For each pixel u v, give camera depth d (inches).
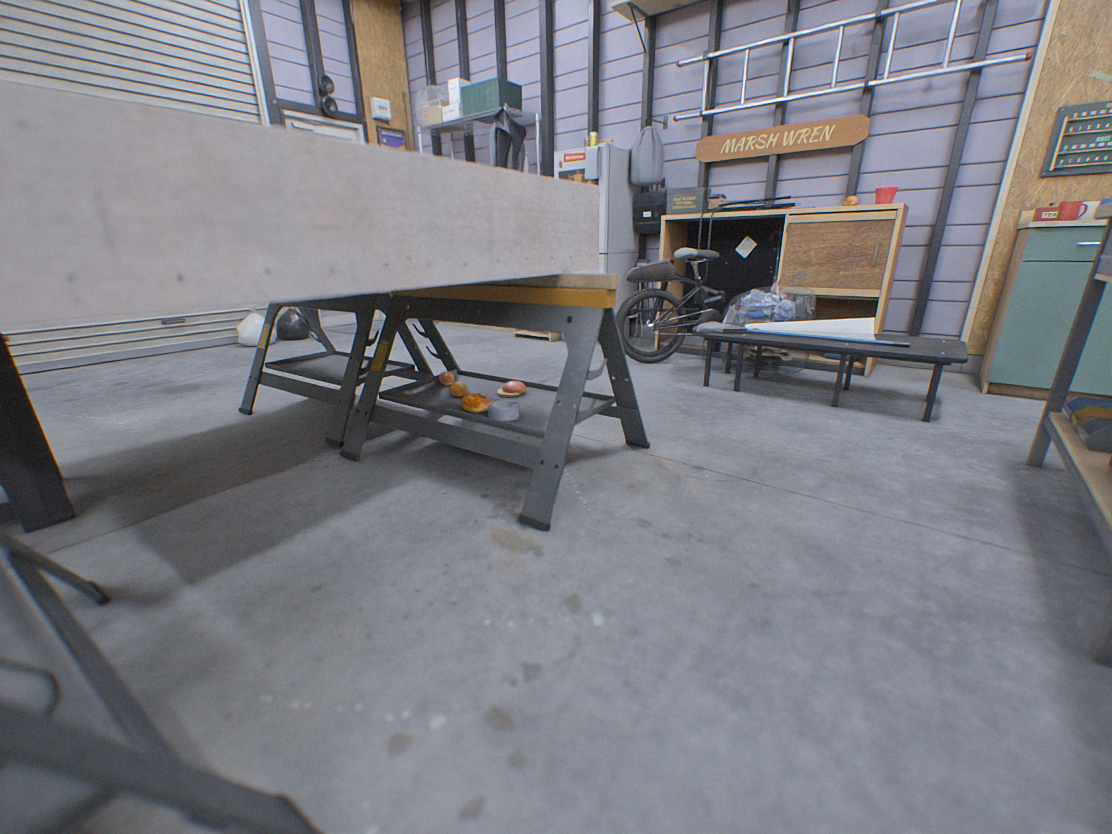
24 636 30.54
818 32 118.74
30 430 58.68
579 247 64.36
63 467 75.88
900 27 113.95
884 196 109.95
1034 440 70.49
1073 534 54.61
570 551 53.02
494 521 59.05
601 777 30.47
